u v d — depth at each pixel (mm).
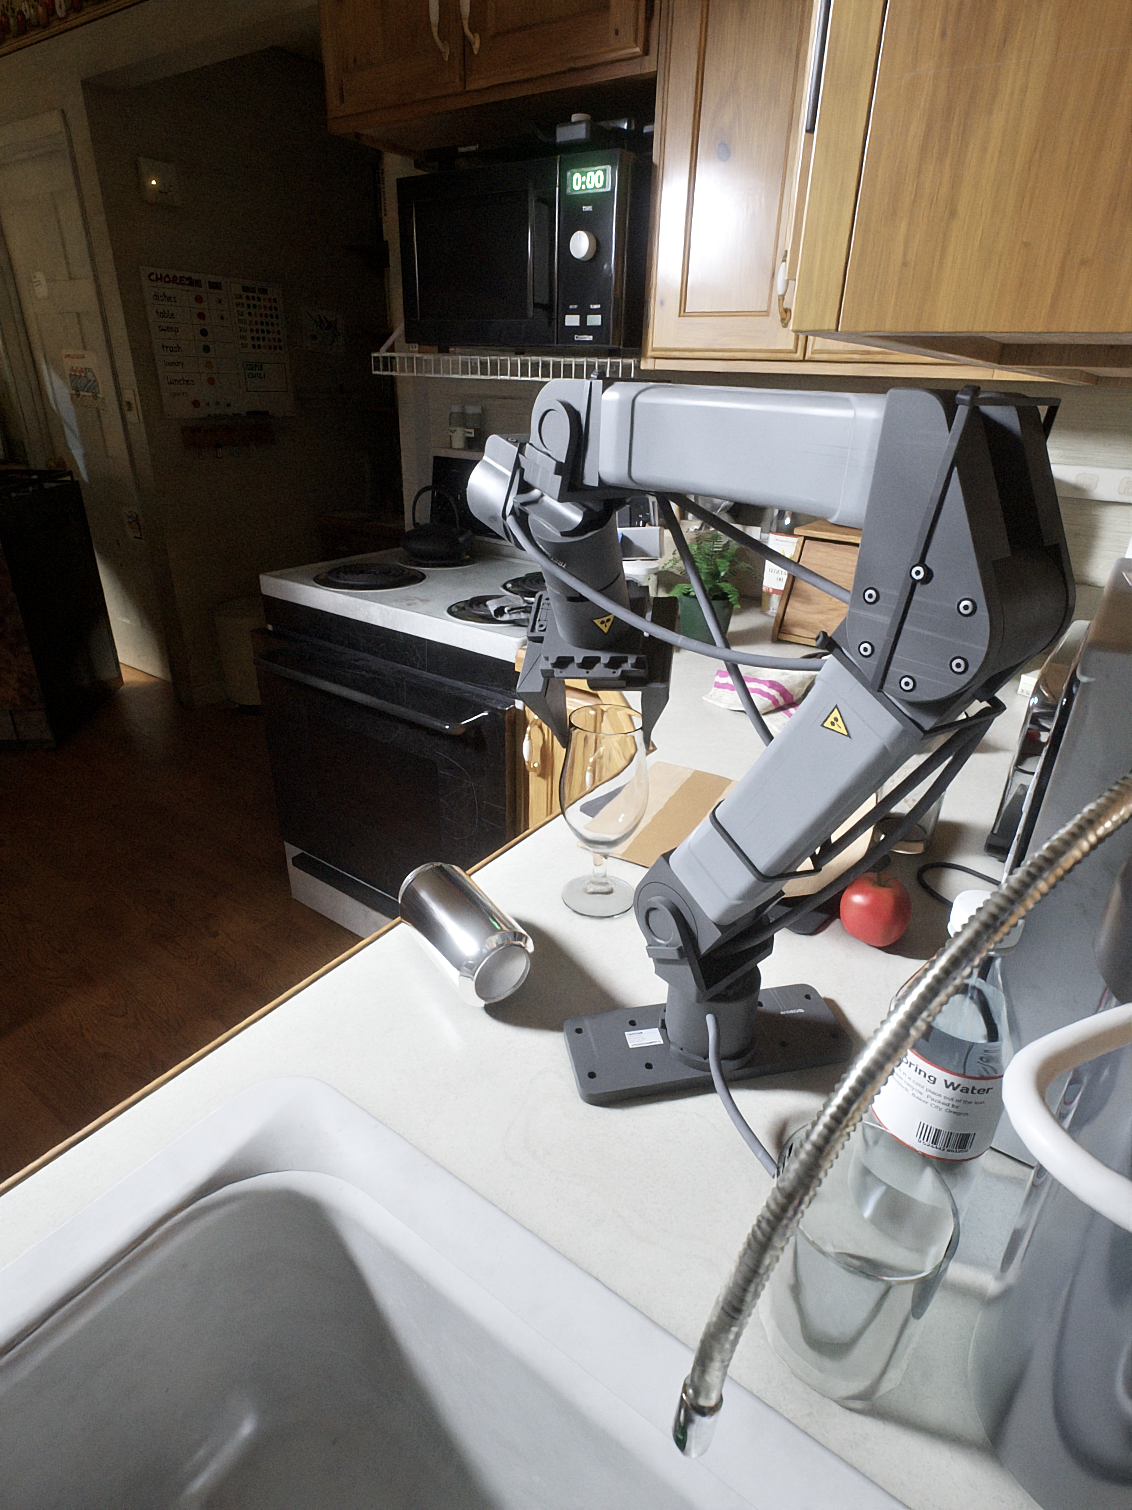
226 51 2214
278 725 1851
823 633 370
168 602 3226
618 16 1227
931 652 323
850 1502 329
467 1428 432
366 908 1907
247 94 2902
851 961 657
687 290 1314
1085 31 225
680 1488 338
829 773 401
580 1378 368
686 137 1229
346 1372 497
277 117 3013
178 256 2854
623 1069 532
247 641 3198
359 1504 463
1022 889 230
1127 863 281
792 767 418
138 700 3435
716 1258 430
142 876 2263
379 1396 485
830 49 260
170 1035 1732
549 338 1421
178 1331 437
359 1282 459
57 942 1995
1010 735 1104
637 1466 350
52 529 2959
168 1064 1660
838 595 446
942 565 310
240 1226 448
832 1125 230
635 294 1377
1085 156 234
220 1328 461
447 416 2094
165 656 3563
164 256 2816
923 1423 365
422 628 1518
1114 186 232
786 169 1166
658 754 1007
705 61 1187
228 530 3289
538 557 512
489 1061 548
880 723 363
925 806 439
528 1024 581
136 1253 412
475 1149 486
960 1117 392
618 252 1308
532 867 766
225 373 3094
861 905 655
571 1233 440
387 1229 430
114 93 2566
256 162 2993
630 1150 489
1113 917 271
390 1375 469
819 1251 436
